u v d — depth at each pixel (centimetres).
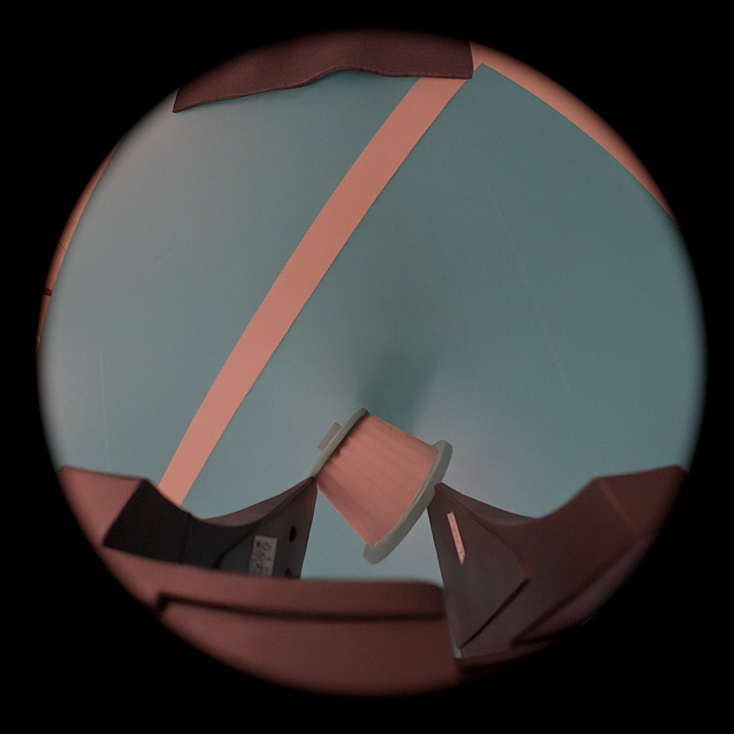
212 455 23.7
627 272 19.0
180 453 23.9
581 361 20.2
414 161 19.2
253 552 6.8
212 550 5.3
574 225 18.9
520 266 19.6
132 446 24.4
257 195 20.3
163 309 22.2
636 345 19.7
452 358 20.9
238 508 24.3
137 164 20.6
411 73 17.8
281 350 21.9
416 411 21.7
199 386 22.9
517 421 21.2
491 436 21.5
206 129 19.8
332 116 19.1
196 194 20.6
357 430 14.4
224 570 5.5
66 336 23.5
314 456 22.9
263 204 20.4
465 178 19.1
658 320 19.2
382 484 13.0
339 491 13.8
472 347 20.7
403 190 19.5
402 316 20.8
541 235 19.2
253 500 24.0
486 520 7.4
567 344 20.1
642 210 18.1
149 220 21.2
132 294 22.2
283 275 21.0
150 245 21.5
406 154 19.1
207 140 19.9
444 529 10.8
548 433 21.2
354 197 19.8
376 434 14.6
